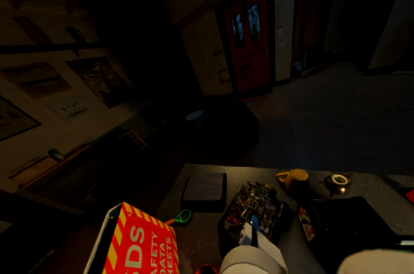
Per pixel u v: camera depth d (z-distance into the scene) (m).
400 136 1.163
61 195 1.426
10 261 1.284
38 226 1.463
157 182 1.936
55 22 1.603
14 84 1.313
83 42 1.769
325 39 3.414
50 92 1.533
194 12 2.572
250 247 0.123
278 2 2.445
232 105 1.809
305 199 0.328
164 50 2.932
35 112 1.434
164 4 2.500
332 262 0.301
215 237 0.439
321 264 0.305
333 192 0.379
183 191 0.633
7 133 1.258
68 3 1.589
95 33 2.005
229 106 1.768
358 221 0.261
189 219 0.523
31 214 1.371
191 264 0.400
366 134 1.312
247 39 3.152
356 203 0.280
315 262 0.311
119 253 0.252
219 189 0.567
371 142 1.222
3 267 1.246
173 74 3.309
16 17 1.273
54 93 1.565
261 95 3.318
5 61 1.268
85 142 1.842
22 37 1.368
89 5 1.789
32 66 1.418
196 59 3.780
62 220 1.572
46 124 1.507
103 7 1.942
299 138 1.621
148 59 2.952
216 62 3.653
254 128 1.824
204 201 0.544
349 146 1.275
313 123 1.749
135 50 2.652
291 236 0.369
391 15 1.743
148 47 2.964
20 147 1.331
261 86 3.852
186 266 0.400
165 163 2.298
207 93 4.496
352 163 1.131
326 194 0.422
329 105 1.944
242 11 2.813
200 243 0.440
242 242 0.142
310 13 3.180
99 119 2.018
